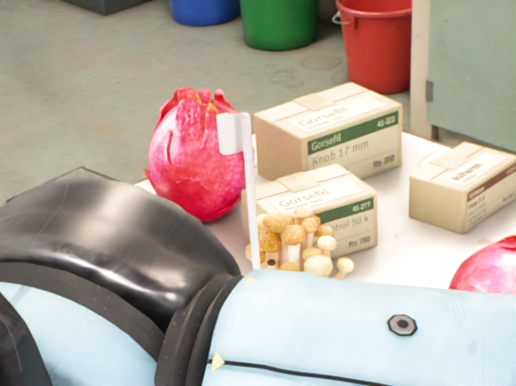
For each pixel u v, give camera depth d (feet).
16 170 9.708
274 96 10.587
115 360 0.544
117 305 0.576
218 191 3.194
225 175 3.174
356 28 10.089
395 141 3.485
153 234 0.618
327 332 0.540
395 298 0.564
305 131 3.330
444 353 0.535
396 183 3.454
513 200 3.309
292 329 0.544
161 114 3.229
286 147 3.378
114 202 0.630
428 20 8.798
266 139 3.457
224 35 12.027
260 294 0.563
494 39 8.325
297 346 0.540
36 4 13.368
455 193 3.117
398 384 0.528
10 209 0.647
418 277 3.006
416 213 3.245
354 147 3.410
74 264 0.581
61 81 11.313
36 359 0.464
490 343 0.542
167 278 0.586
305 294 0.567
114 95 10.911
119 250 0.593
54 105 10.821
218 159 3.149
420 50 8.984
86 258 0.582
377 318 0.543
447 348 0.536
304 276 0.588
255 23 11.435
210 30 12.187
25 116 10.656
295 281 0.577
